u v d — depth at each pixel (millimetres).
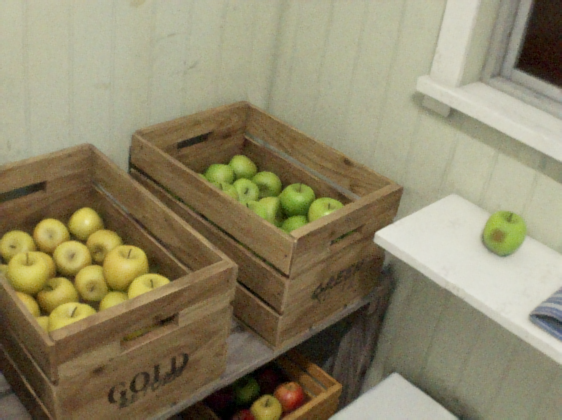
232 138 1512
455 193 1300
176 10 1295
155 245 1158
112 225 1263
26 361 910
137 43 1268
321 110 1499
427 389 1499
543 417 1283
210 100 1478
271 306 1211
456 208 1247
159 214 1118
